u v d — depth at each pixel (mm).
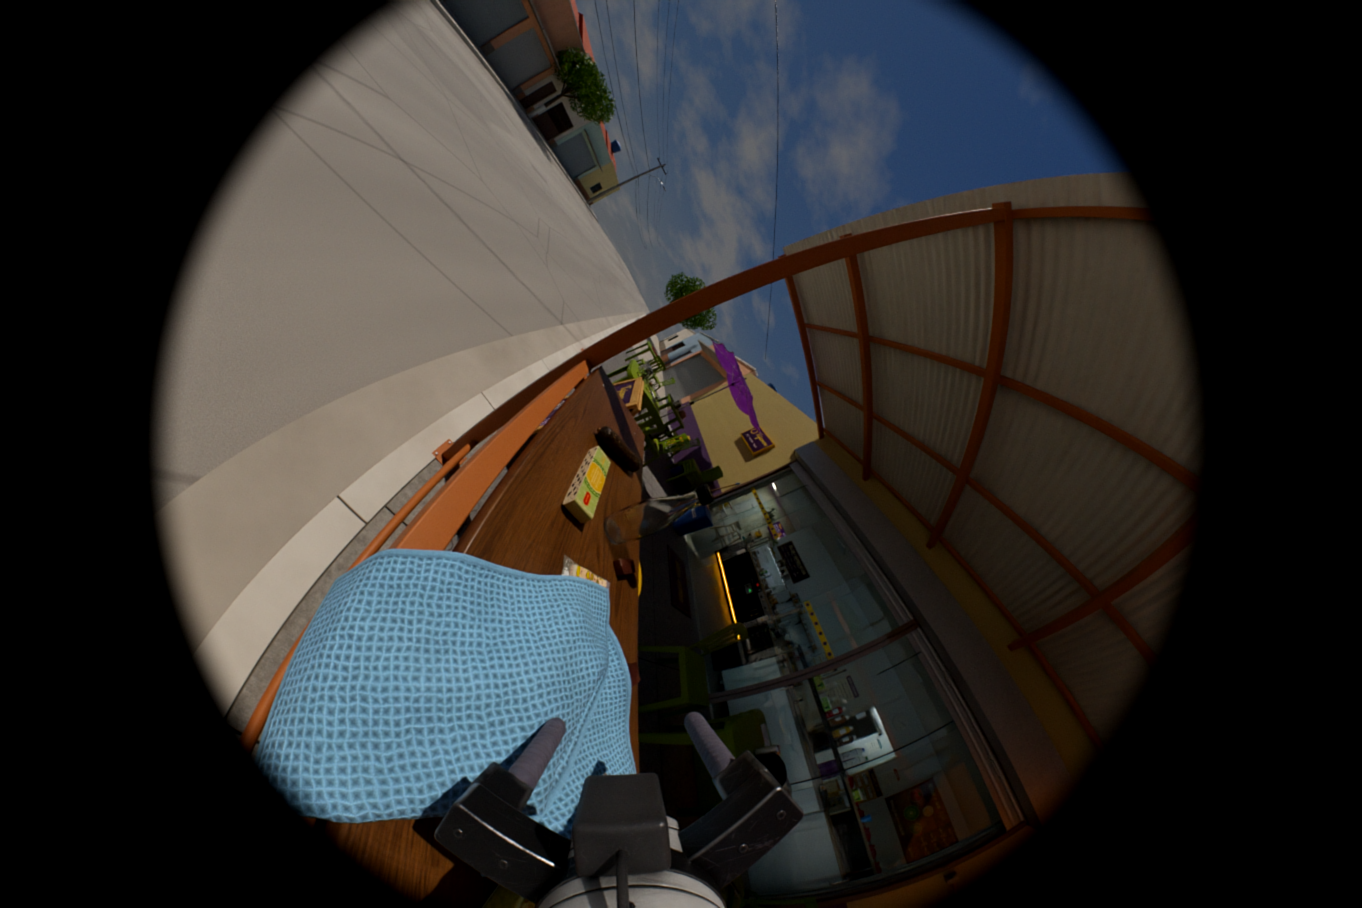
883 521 2481
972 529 1588
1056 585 697
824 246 646
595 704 202
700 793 1037
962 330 1162
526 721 113
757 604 4522
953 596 1639
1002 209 461
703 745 98
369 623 87
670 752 1171
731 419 6576
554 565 275
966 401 1370
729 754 84
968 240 801
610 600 340
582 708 161
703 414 7533
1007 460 1106
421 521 170
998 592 1279
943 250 993
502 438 320
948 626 1346
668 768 1050
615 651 276
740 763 72
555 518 317
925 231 586
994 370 946
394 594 112
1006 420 1048
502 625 165
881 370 2307
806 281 2816
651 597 2204
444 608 133
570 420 470
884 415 2566
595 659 206
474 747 79
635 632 352
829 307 2673
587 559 340
